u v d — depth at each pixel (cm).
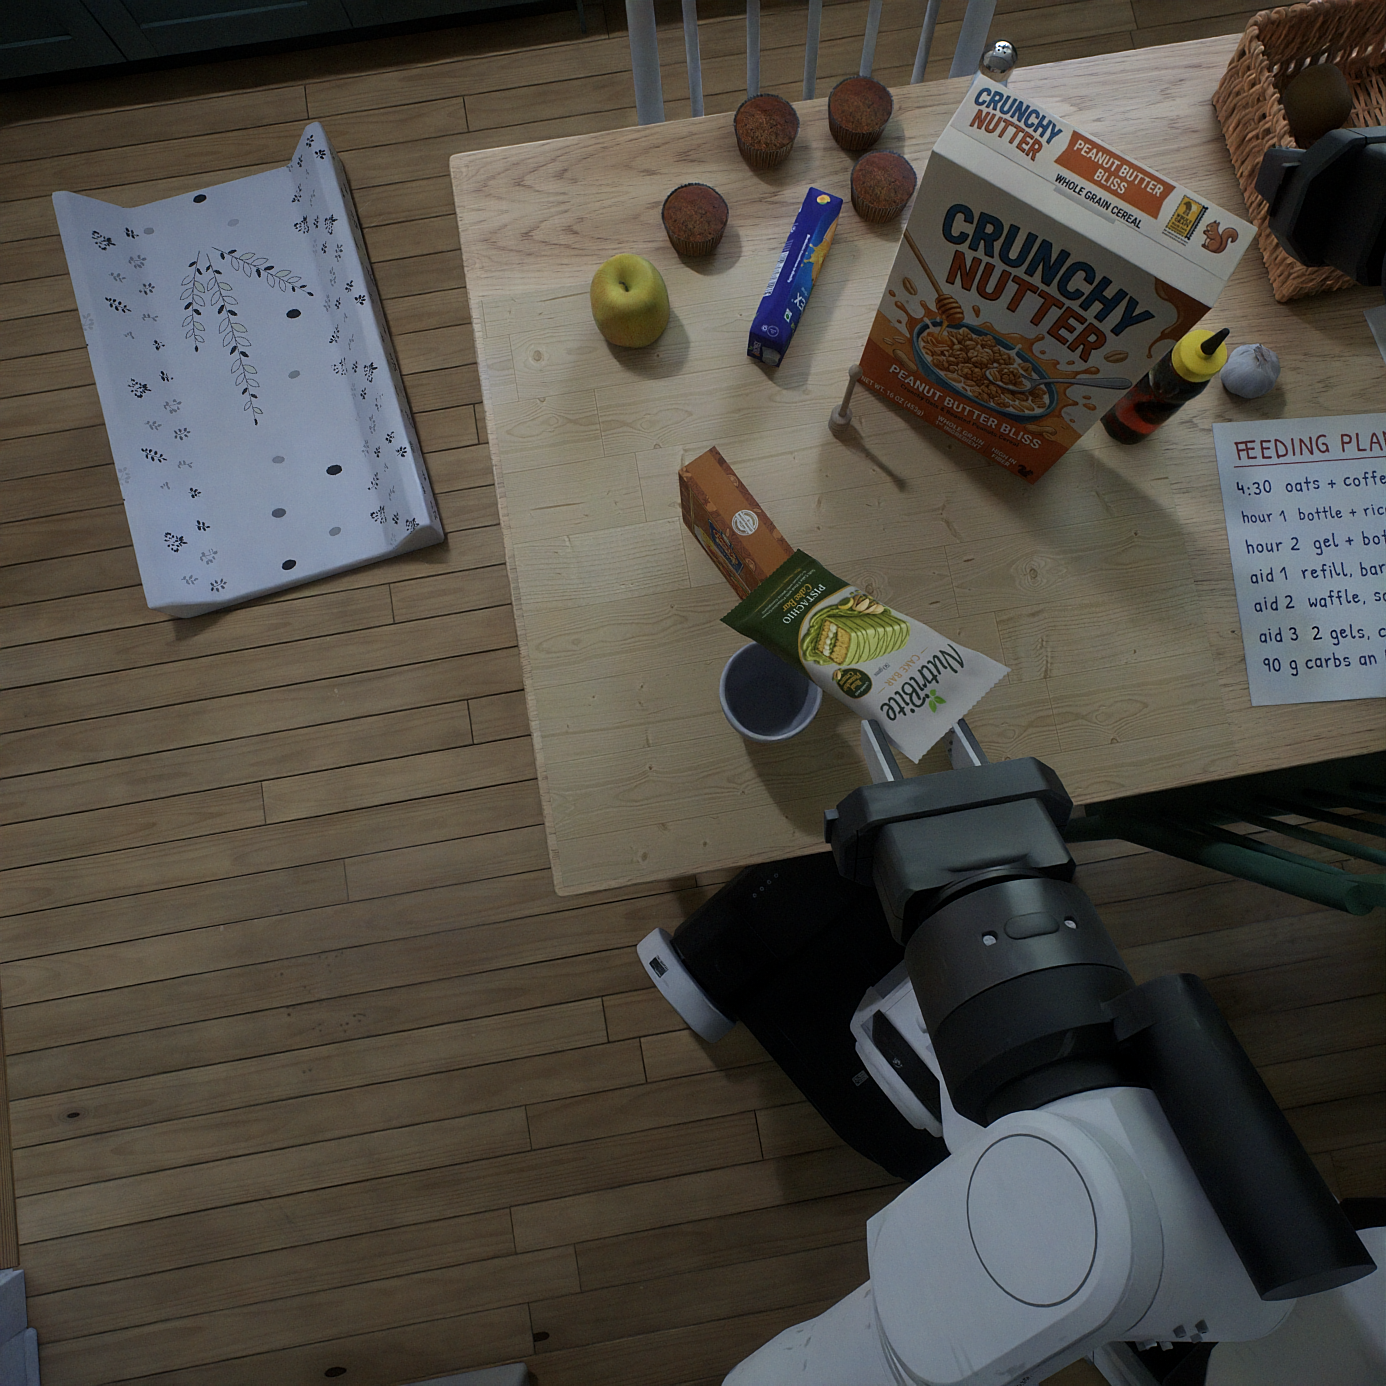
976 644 81.7
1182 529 83.3
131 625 157.5
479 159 87.5
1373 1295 34.5
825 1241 145.7
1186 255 53.8
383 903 151.9
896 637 51.7
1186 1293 27.2
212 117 169.7
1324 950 152.0
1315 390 85.1
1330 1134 148.3
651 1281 144.7
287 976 150.2
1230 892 153.1
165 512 151.8
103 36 154.5
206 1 152.3
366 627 157.7
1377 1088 149.3
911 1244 30.9
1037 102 88.7
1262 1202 26.5
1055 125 54.8
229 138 169.2
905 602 82.2
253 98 170.3
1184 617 82.2
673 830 79.5
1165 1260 26.6
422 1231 145.4
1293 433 84.4
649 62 90.0
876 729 48.2
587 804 79.7
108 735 155.0
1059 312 61.1
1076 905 36.3
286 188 164.3
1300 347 85.7
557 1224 145.7
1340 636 82.1
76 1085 147.8
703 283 85.9
